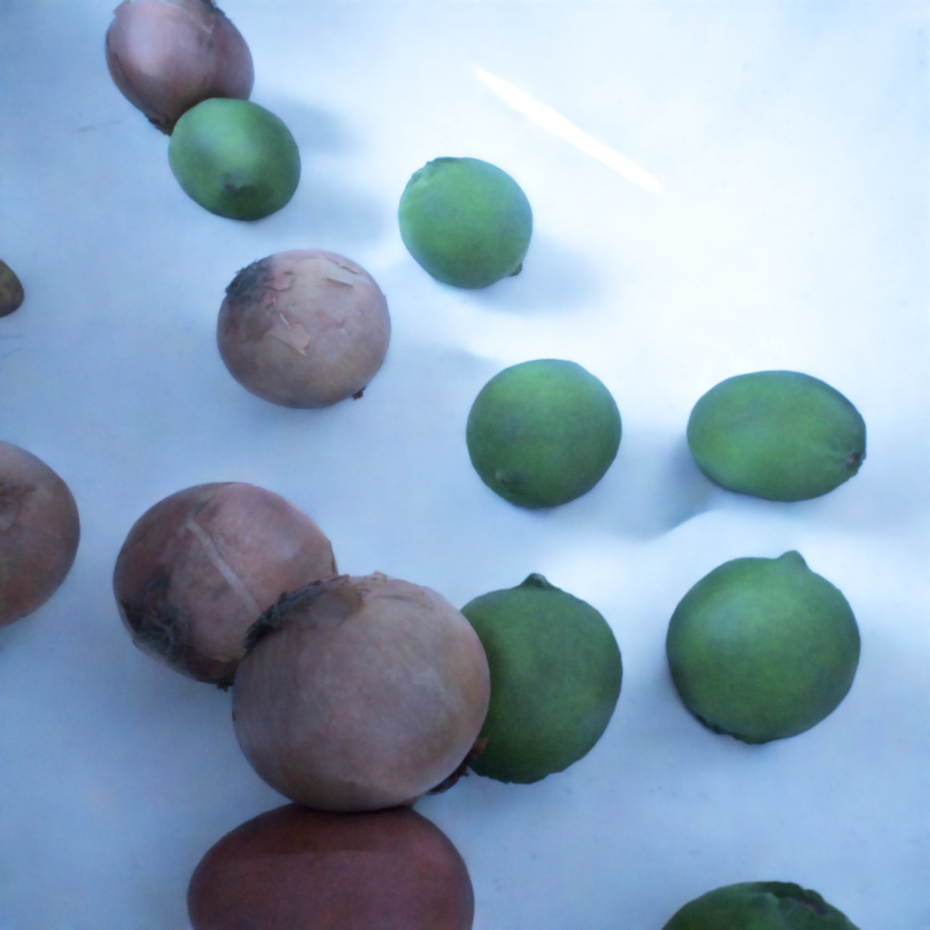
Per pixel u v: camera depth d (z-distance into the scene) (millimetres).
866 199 518
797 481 418
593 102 597
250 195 513
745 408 420
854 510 461
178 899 321
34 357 466
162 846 331
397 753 275
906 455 484
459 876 296
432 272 512
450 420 471
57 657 370
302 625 289
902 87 492
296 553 332
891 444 488
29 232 521
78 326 482
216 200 515
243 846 285
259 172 508
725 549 438
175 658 331
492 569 418
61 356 468
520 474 405
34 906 315
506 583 414
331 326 413
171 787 344
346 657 276
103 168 564
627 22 572
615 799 360
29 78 607
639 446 473
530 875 339
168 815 338
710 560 434
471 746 300
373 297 428
